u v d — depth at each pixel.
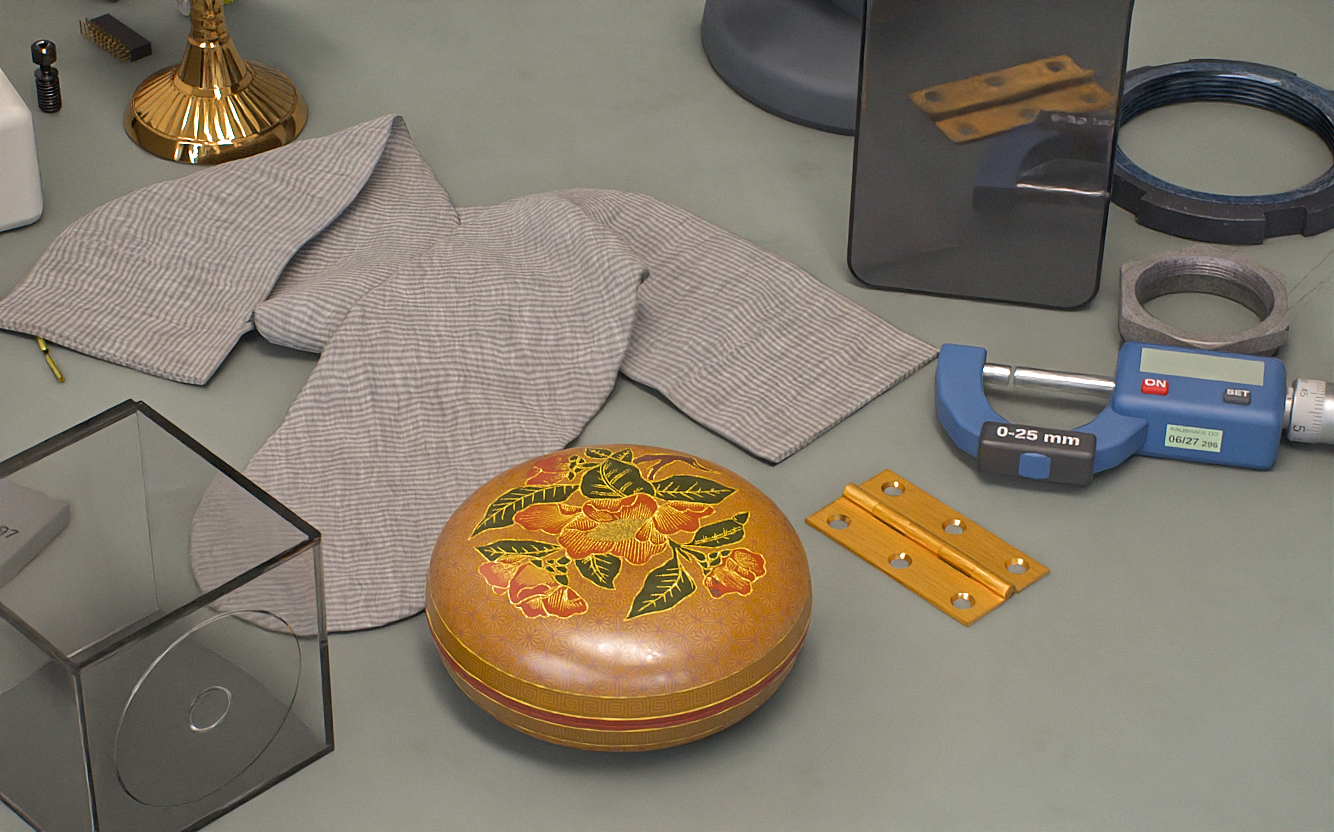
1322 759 0.900
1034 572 0.957
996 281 1.056
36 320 1.039
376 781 0.887
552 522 0.897
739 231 1.093
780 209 1.103
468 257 1.053
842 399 1.018
